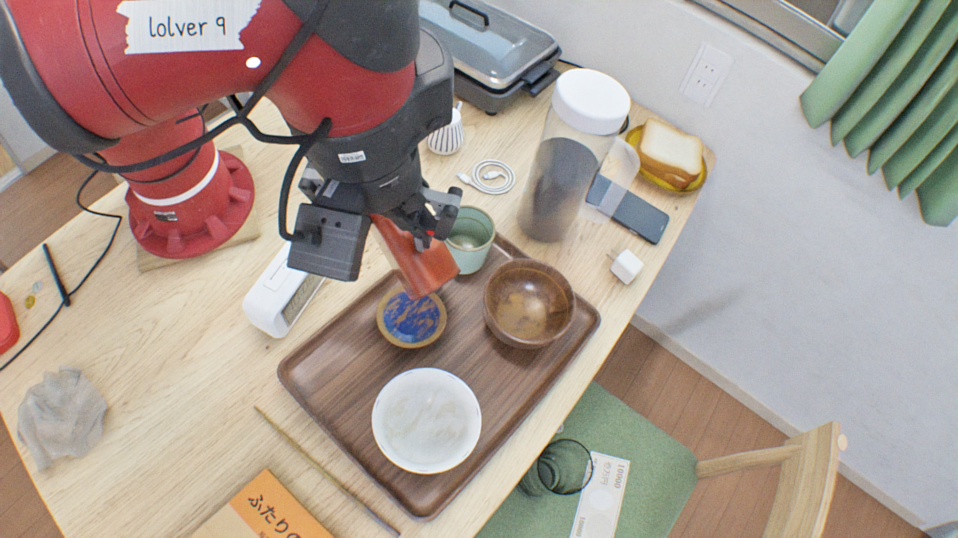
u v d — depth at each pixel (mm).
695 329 1203
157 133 489
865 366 838
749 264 965
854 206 711
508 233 708
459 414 507
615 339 611
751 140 812
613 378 1262
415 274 438
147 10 153
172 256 611
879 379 818
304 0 167
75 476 417
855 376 872
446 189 752
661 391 1239
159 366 529
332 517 447
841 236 760
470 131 838
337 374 550
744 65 743
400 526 448
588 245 705
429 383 517
